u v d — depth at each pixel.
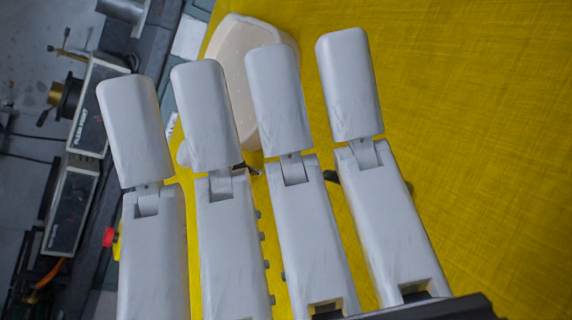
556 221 0.196
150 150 0.105
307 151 0.400
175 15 0.929
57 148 1.490
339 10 0.413
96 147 1.090
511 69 0.235
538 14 0.229
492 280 0.215
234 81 0.590
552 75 0.214
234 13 0.611
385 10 0.349
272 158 0.459
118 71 1.053
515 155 0.221
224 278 0.091
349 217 0.324
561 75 0.210
